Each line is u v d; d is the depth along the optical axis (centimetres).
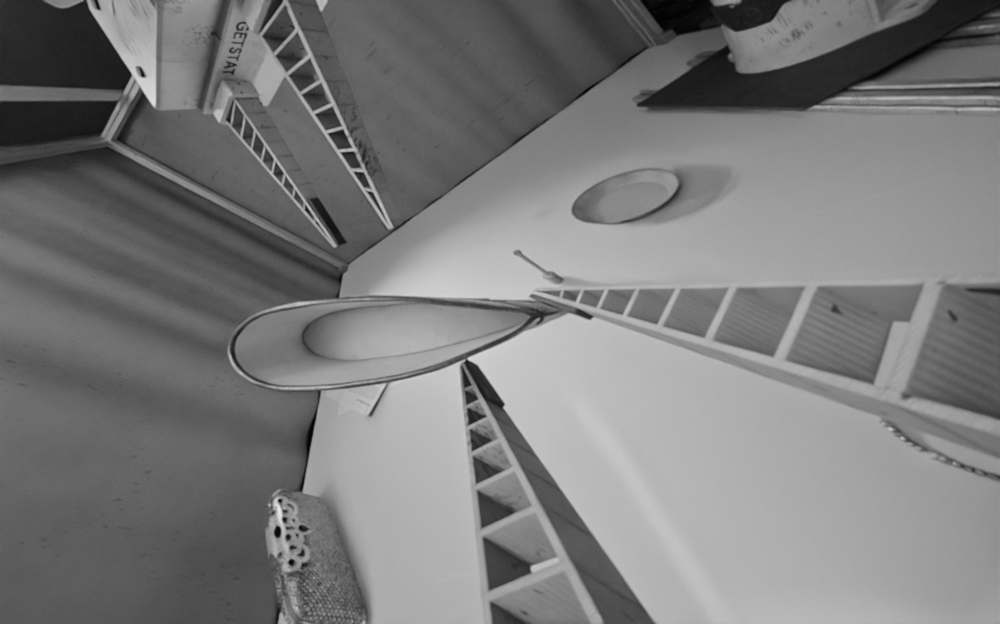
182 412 57.9
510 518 5.5
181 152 108.2
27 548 37.2
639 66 81.5
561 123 89.5
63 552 38.4
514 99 95.6
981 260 24.4
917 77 36.1
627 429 32.1
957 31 34.2
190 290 81.0
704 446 27.6
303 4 10.1
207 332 74.2
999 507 18.1
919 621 17.5
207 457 54.5
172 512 47.2
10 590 34.4
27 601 34.5
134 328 64.0
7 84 124.7
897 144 33.1
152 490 47.6
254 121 15.0
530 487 5.7
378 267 109.4
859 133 36.2
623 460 30.7
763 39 44.8
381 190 11.5
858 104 37.4
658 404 31.8
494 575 5.1
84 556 39.1
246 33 12.5
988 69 32.2
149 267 79.3
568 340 43.1
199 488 51.0
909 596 18.1
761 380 28.0
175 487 49.4
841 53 41.0
